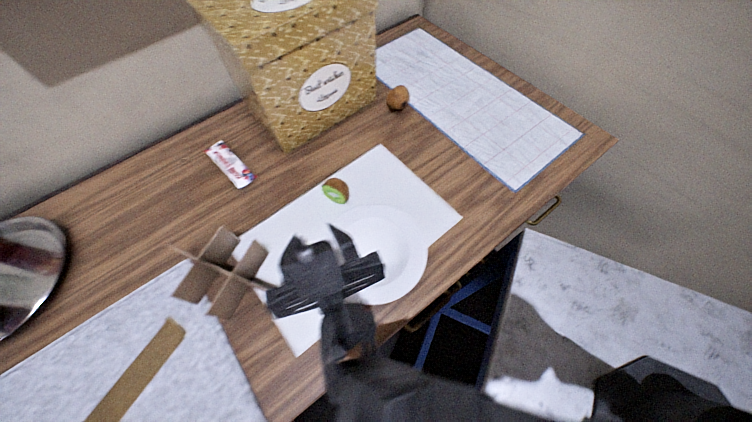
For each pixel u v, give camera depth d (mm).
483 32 750
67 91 493
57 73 469
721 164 511
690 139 528
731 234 557
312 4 421
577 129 601
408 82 689
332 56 498
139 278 481
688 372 366
